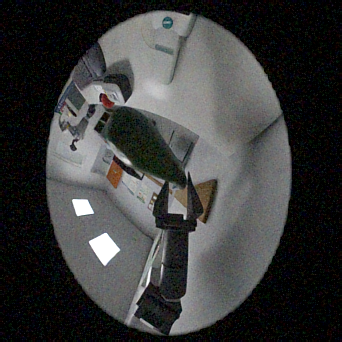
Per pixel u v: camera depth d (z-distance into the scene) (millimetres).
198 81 80
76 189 1118
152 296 54
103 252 757
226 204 135
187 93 108
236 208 100
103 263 585
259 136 66
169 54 50
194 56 50
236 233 76
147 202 2616
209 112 114
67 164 753
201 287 71
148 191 2694
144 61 76
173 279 67
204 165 400
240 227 73
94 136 1555
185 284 65
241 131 90
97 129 1564
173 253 92
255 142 78
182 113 155
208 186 233
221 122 112
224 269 59
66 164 716
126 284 576
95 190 2089
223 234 106
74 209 718
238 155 134
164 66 67
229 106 78
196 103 116
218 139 149
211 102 96
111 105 180
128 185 2741
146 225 2442
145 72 97
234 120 88
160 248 402
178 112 158
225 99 75
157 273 99
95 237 859
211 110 108
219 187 189
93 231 915
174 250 94
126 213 2515
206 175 325
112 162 2797
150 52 60
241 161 119
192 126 170
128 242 1539
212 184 210
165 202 135
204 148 515
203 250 138
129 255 1202
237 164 132
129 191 2690
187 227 108
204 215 190
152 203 2594
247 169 95
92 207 1387
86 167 1535
